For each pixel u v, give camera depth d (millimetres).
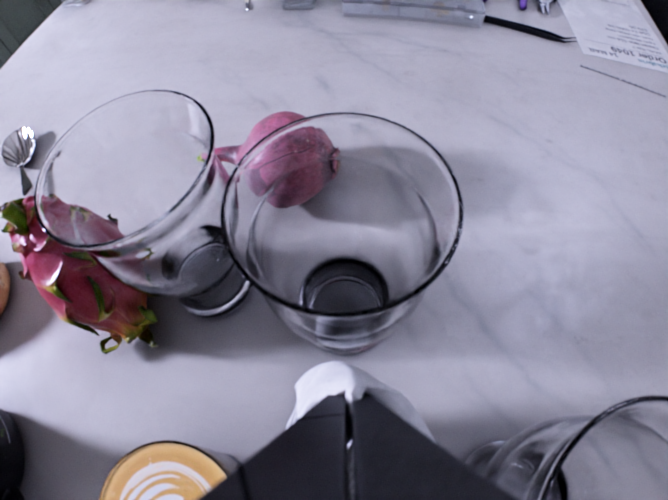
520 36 405
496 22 413
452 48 395
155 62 416
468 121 343
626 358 239
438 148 329
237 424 238
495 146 328
